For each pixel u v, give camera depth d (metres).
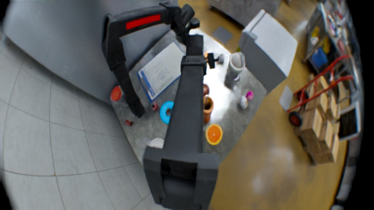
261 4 0.969
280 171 0.956
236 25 1.695
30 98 0.160
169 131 0.137
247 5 1.170
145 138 0.525
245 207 0.962
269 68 0.622
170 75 0.620
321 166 0.642
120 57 0.281
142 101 0.619
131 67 0.719
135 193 0.464
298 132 0.929
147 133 0.563
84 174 0.282
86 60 0.436
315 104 0.742
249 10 1.200
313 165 0.716
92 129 0.485
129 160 0.630
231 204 1.024
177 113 0.156
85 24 0.332
